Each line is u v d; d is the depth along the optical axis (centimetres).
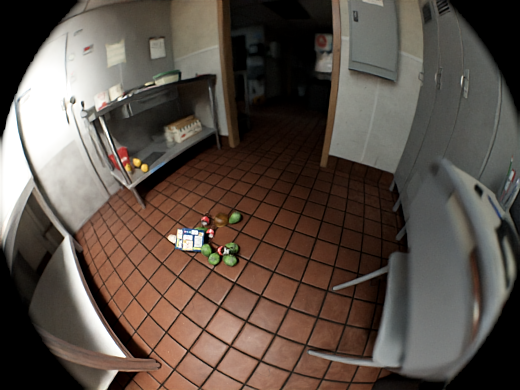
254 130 239.3
